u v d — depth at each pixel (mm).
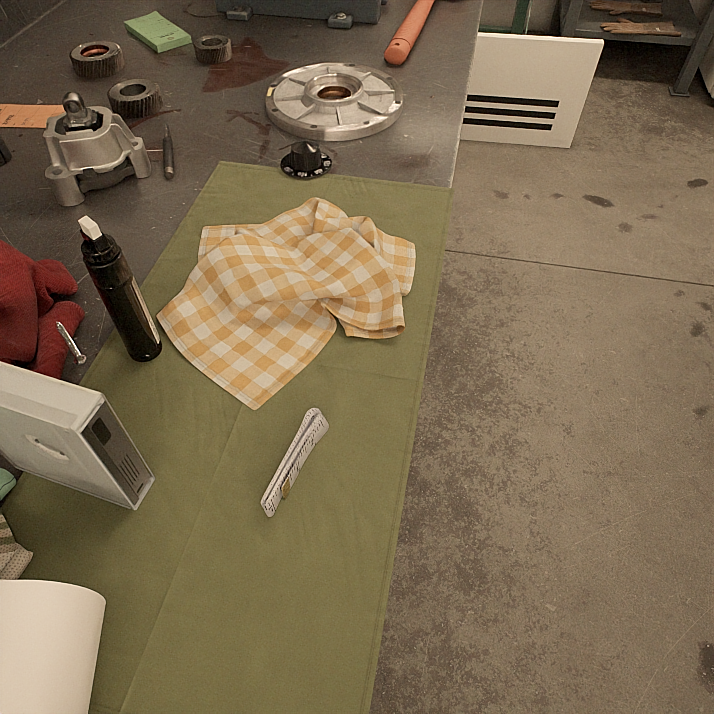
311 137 726
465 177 2179
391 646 1152
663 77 2674
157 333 496
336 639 357
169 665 349
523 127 2263
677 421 1481
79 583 381
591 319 1710
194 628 362
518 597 1209
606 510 1330
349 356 501
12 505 416
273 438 450
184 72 850
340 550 393
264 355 501
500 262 1874
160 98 780
